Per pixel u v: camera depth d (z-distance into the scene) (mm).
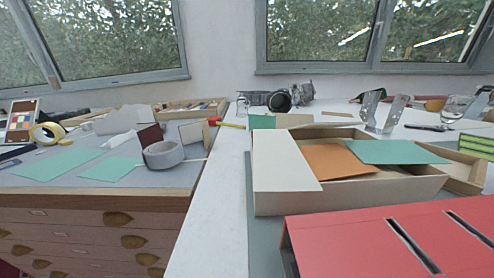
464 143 416
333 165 257
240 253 185
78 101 1307
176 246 196
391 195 217
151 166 373
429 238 122
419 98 1160
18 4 1038
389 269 106
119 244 451
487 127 529
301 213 237
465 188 228
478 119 703
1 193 302
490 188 245
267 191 197
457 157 319
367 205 228
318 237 134
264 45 1226
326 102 1151
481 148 381
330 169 247
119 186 319
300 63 1288
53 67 1276
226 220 235
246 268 168
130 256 488
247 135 570
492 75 1166
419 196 218
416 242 121
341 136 420
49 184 330
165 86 1259
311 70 1139
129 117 664
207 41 1105
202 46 1121
